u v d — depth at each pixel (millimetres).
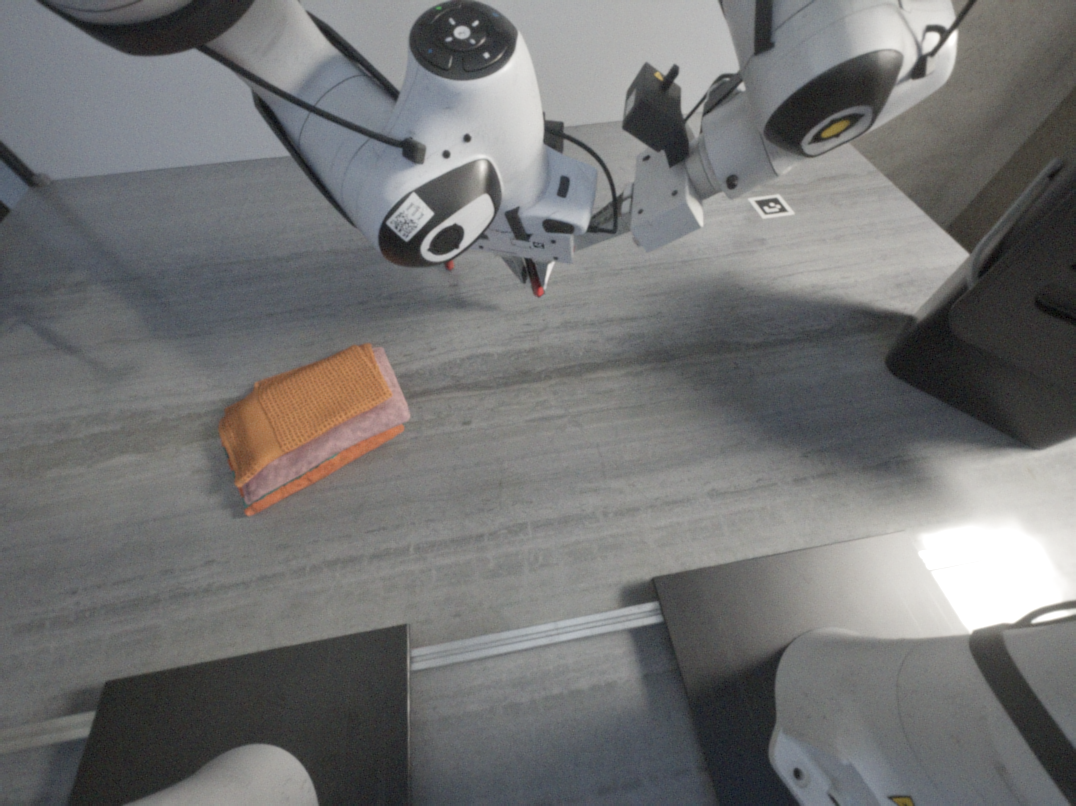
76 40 768
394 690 410
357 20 807
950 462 552
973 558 470
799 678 385
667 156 447
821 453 562
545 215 404
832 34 281
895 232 796
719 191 457
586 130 1016
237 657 428
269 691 412
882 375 626
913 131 1367
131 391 636
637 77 420
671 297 718
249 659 426
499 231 429
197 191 910
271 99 304
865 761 305
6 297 748
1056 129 1369
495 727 415
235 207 877
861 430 579
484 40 279
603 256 776
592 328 685
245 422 559
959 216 1679
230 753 379
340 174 316
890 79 294
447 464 563
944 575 480
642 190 486
